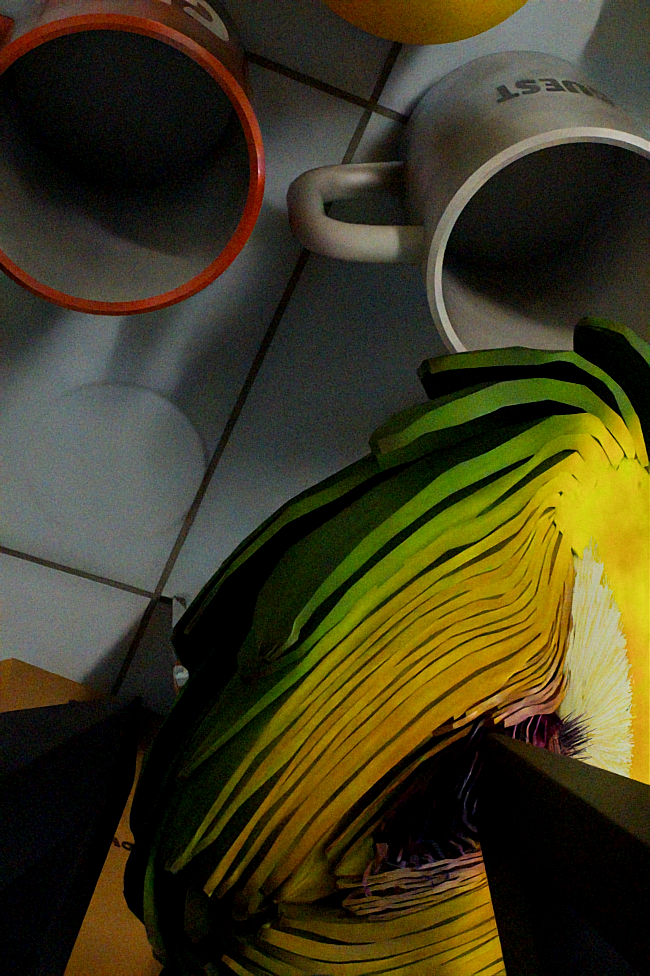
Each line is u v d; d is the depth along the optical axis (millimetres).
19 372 507
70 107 457
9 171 421
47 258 405
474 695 166
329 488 172
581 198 486
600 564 185
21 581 549
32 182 436
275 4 452
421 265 411
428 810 162
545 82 424
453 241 490
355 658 151
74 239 425
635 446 190
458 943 166
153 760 165
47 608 556
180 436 524
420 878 161
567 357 178
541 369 182
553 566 177
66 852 142
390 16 388
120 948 476
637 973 138
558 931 141
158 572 552
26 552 543
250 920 146
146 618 562
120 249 427
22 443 520
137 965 479
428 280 400
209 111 461
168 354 508
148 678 576
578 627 182
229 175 427
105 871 488
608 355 193
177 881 153
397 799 162
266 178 480
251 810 141
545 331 453
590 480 182
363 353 514
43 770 124
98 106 457
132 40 448
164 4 382
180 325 503
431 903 163
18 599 553
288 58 461
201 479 534
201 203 436
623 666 190
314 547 154
